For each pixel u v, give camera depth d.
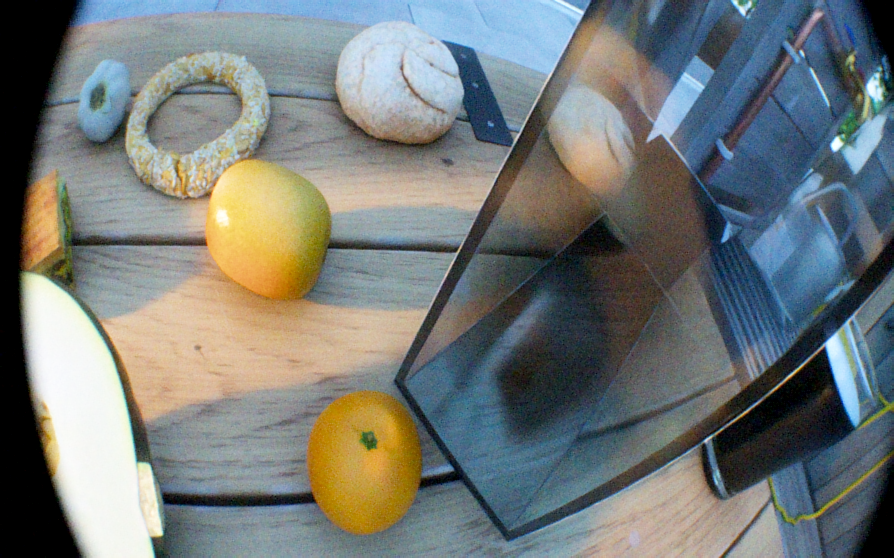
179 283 0.181
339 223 0.247
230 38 0.288
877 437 1.025
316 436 0.148
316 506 0.165
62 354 0.074
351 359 0.209
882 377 1.046
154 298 0.169
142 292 0.167
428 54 0.293
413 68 0.282
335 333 0.212
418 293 0.248
